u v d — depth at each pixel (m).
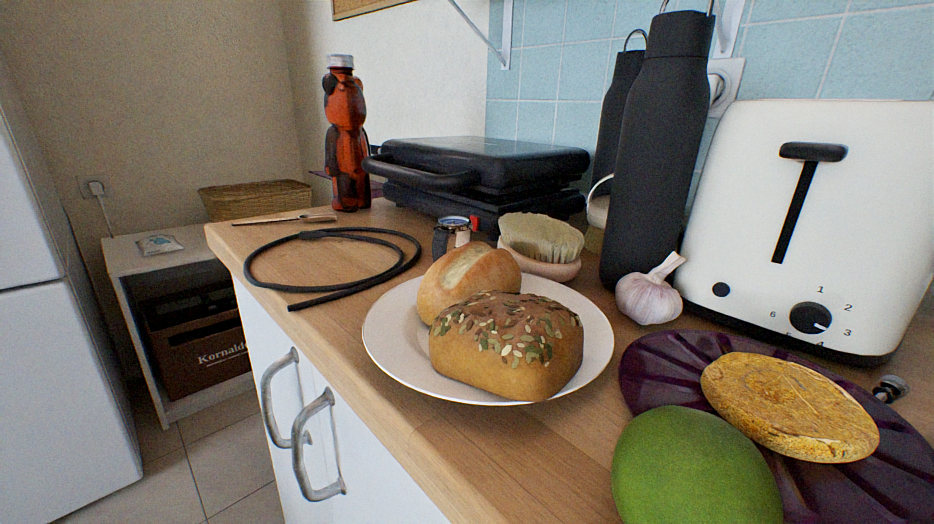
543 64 0.778
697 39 0.318
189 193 1.560
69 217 1.326
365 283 0.401
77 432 1.009
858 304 0.280
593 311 0.337
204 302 1.541
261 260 0.466
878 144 0.256
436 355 0.254
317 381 0.421
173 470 1.220
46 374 0.936
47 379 0.940
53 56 1.227
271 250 0.497
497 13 0.829
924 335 0.350
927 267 0.268
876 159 0.258
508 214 0.499
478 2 0.859
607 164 0.587
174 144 1.485
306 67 1.545
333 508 0.503
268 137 1.695
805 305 0.292
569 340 0.240
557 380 0.228
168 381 1.372
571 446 0.224
